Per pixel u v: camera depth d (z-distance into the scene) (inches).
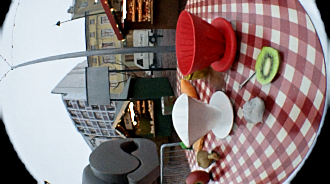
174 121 11.70
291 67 3.40
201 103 9.16
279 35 4.00
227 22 7.62
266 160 3.77
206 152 10.96
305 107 2.09
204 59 7.70
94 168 2.40
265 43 5.23
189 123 7.43
